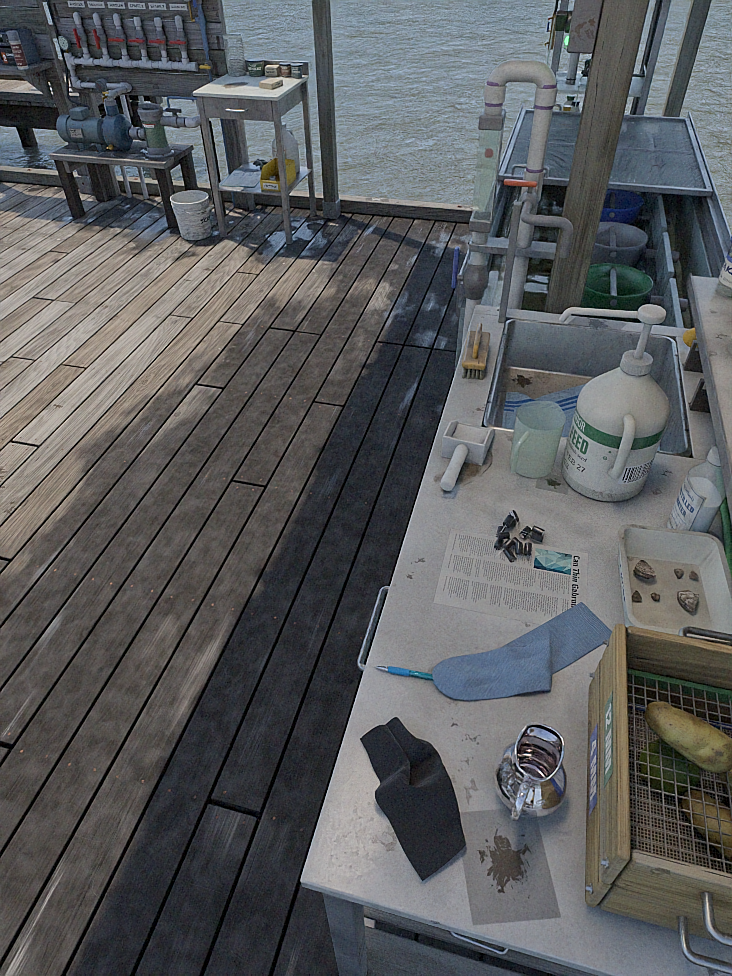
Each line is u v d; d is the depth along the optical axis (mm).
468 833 799
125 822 1665
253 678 1960
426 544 1143
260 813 1692
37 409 2963
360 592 2190
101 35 4119
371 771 855
